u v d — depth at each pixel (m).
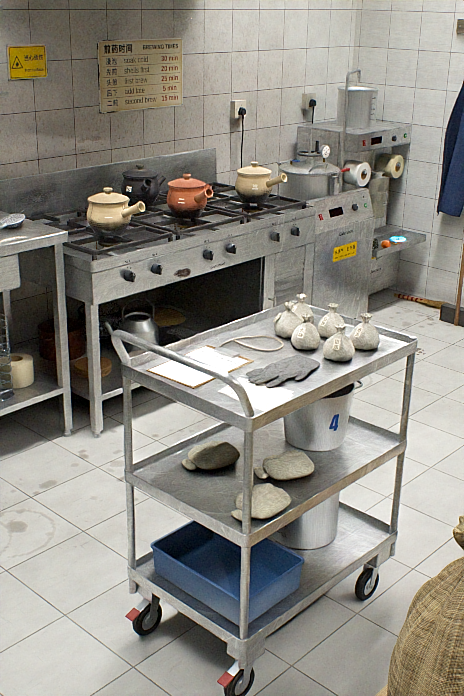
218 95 4.433
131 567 2.380
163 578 2.377
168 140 4.267
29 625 2.489
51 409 3.770
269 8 4.534
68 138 3.836
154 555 2.370
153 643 2.429
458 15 4.641
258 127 4.715
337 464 2.367
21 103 3.619
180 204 3.681
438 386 4.064
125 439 2.238
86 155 3.932
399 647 1.839
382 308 5.062
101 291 3.292
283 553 2.362
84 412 3.749
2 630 2.467
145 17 3.967
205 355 2.270
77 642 2.427
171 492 2.220
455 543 2.899
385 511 3.071
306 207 4.162
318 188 4.391
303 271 4.201
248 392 2.069
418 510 3.081
